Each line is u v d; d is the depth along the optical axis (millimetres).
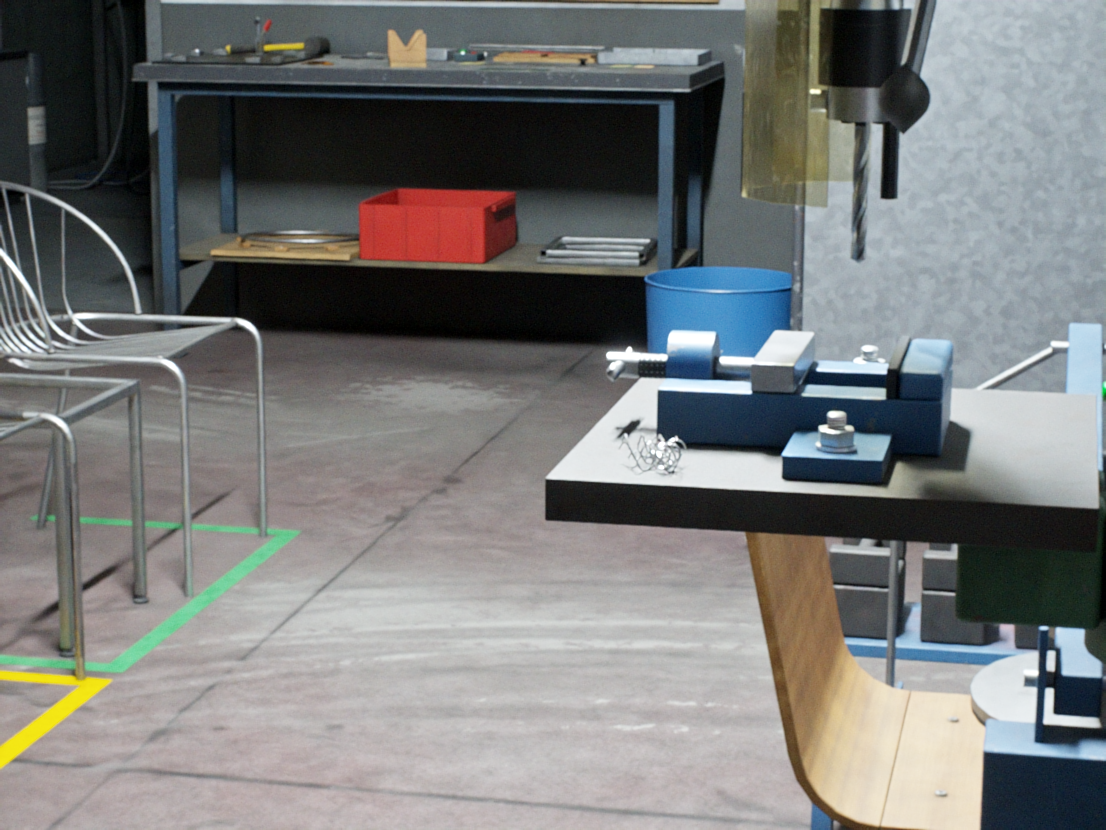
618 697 3956
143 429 5986
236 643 4238
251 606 4465
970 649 3229
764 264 7166
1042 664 1969
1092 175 4569
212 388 6505
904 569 3396
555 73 6505
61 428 3938
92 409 4195
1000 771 1969
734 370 1291
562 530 5025
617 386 6556
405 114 7309
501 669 4100
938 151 4622
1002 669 2415
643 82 6457
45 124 10830
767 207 7129
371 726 3810
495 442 5857
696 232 7069
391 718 3848
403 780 3573
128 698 3939
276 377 6662
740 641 4263
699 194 7044
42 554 4819
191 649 4203
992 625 3339
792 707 2209
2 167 10321
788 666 2223
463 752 3693
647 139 7165
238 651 4193
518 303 7354
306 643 4240
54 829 3375
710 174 7146
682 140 7143
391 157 7346
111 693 3964
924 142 4625
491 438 5901
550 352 7059
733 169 7128
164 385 6543
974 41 4566
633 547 4893
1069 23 4522
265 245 7002
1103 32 4512
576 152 7219
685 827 3394
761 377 1245
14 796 3500
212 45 7396
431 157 7319
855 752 2367
